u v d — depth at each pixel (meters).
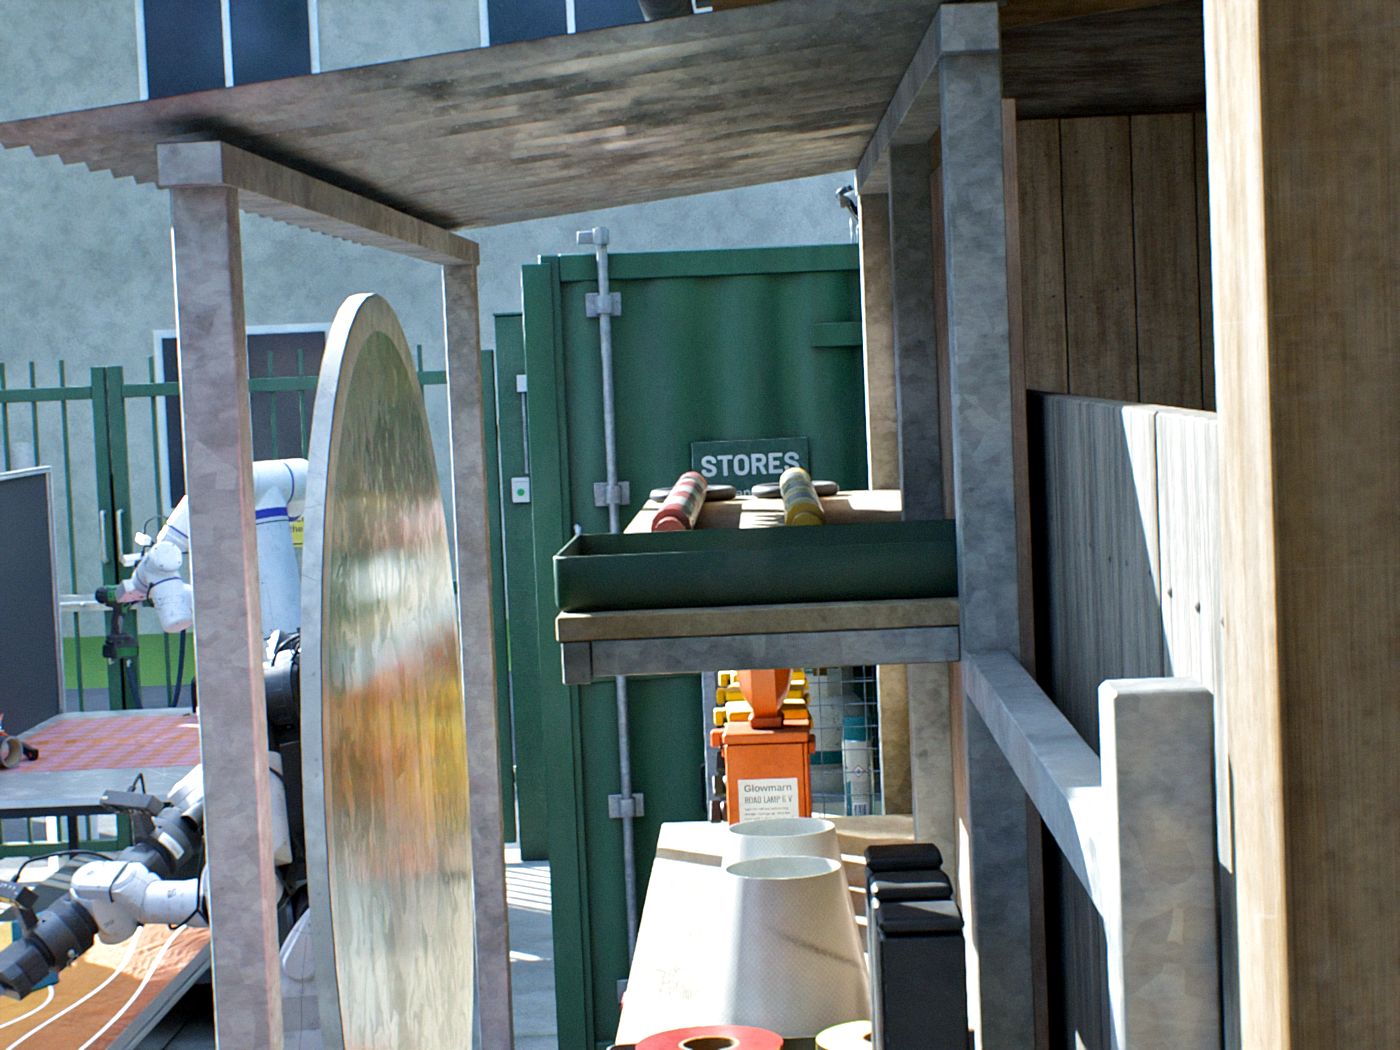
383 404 1.587
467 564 3.363
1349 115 0.895
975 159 1.791
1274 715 0.912
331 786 1.328
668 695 6.860
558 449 6.755
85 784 7.510
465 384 3.349
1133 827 1.033
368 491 1.508
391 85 1.777
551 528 6.763
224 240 1.805
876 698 6.945
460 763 1.858
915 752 2.582
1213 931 1.034
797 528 2.107
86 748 8.246
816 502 2.530
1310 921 0.913
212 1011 7.767
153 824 4.348
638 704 6.847
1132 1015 1.037
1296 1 0.893
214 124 1.854
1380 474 0.903
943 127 1.803
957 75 1.788
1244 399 0.939
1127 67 5.715
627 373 6.801
